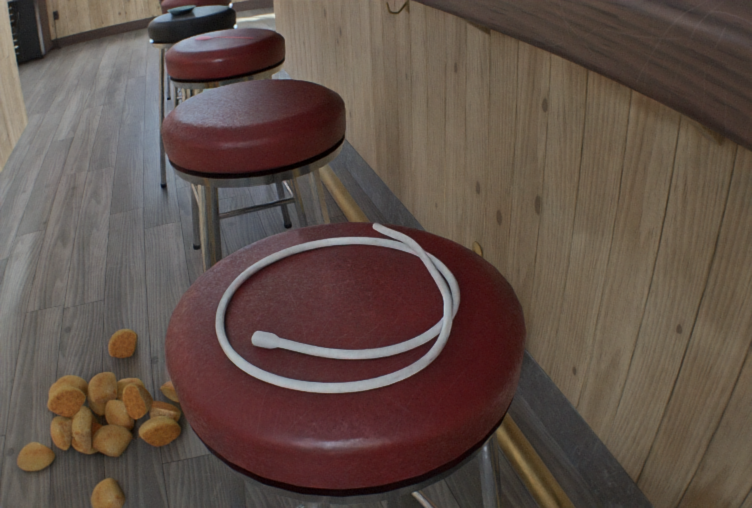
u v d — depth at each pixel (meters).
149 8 6.433
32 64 5.643
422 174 1.885
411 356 0.531
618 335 1.084
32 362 1.669
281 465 0.487
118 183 2.747
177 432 1.417
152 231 2.331
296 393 0.497
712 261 0.818
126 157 3.023
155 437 1.380
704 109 0.283
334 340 0.553
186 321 0.586
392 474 0.492
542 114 1.184
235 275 0.649
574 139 1.099
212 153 1.039
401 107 1.932
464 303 0.592
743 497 0.784
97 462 1.352
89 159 3.048
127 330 1.676
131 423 1.439
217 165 1.051
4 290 2.009
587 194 1.099
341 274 0.643
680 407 0.931
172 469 1.346
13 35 5.523
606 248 1.074
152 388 1.585
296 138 1.057
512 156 1.339
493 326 0.561
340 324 0.573
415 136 1.872
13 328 1.814
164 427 1.385
